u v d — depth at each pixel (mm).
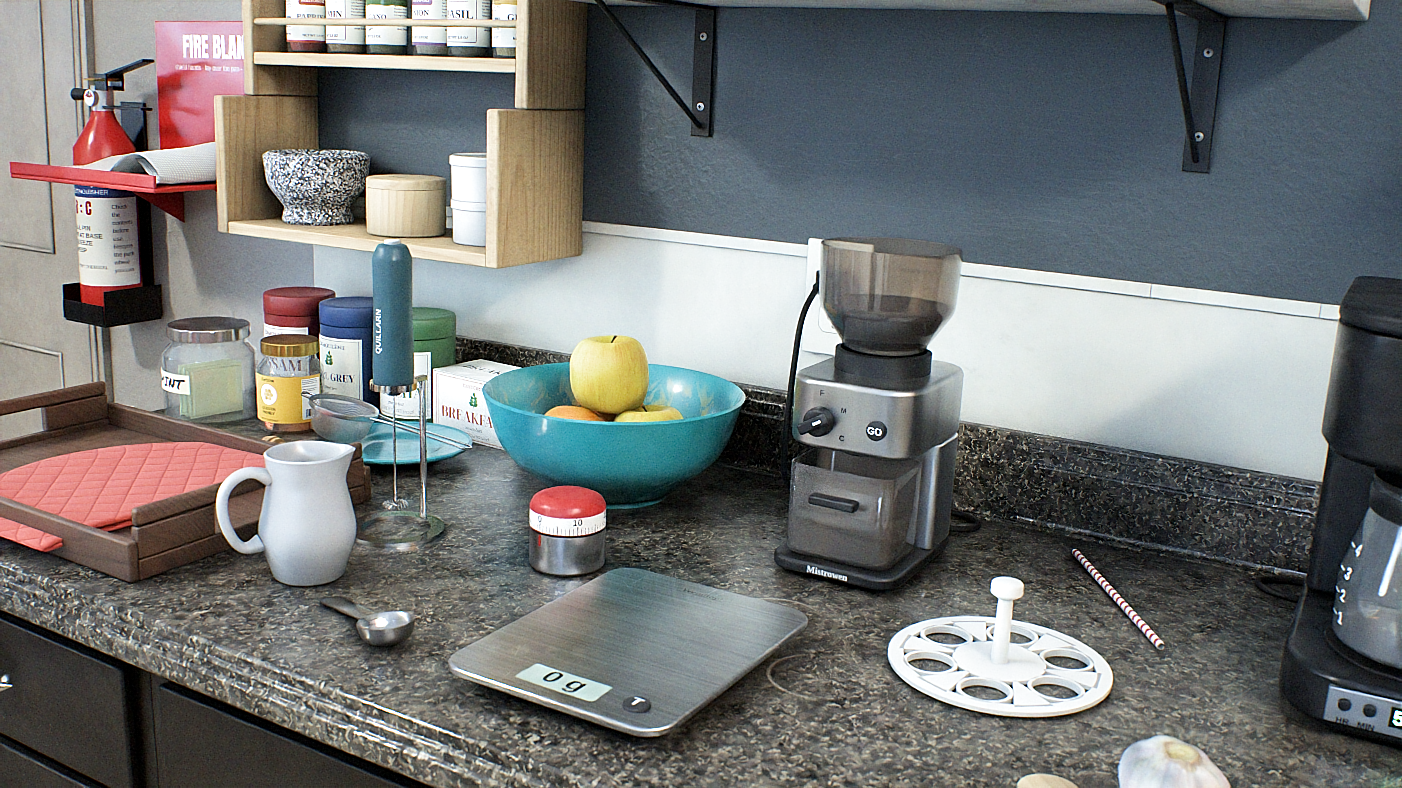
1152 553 1142
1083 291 1163
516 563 1058
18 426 2058
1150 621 993
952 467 1097
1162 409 1146
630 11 1345
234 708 926
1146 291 1131
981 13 1163
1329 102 1033
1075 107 1136
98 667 989
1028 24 1143
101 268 1733
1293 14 990
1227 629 983
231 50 1645
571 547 1026
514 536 1120
